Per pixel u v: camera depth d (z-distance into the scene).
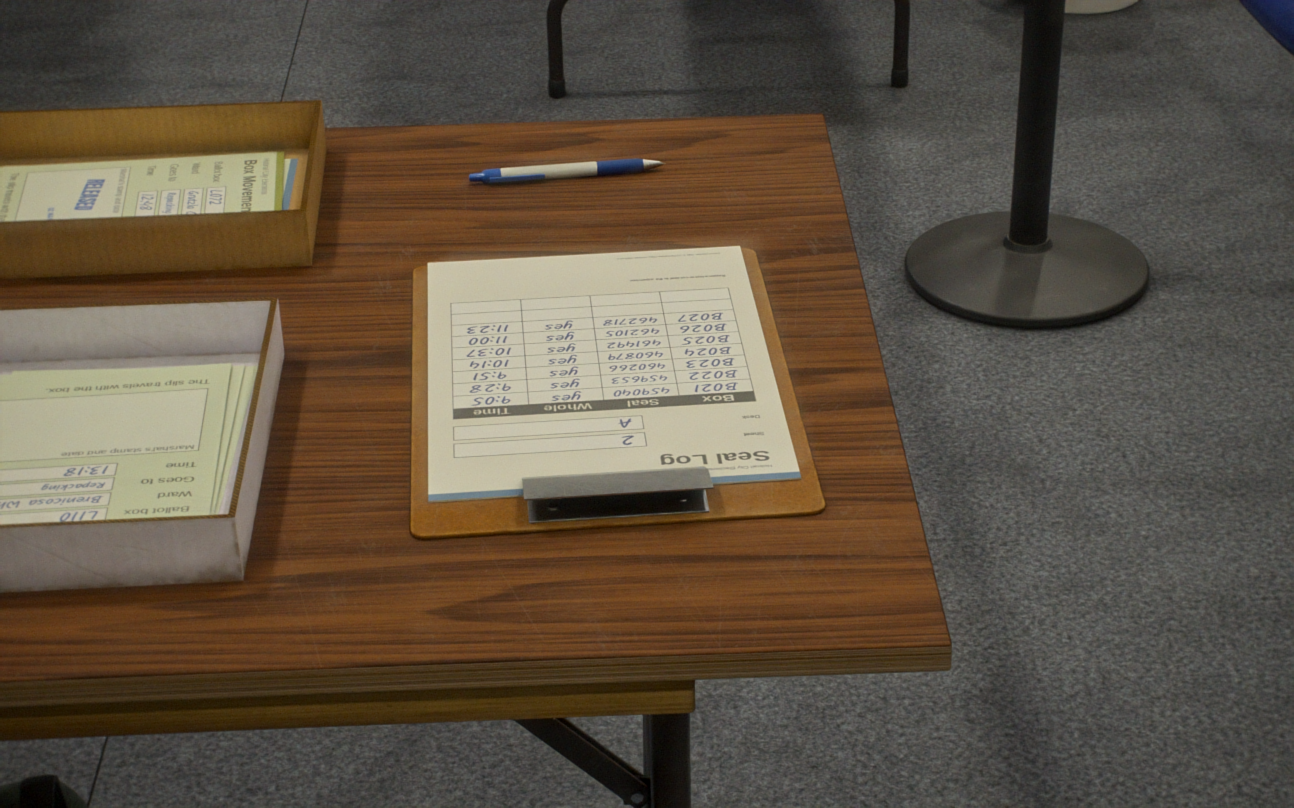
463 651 1.183
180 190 1.655
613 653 1.179
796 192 1.652
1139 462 2.773
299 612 1.215
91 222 1.536
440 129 1.758
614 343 1.453
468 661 1.177
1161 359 2.988
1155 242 3.278
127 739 2.347
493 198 1.651
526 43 3.975
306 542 1.272
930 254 3.202
